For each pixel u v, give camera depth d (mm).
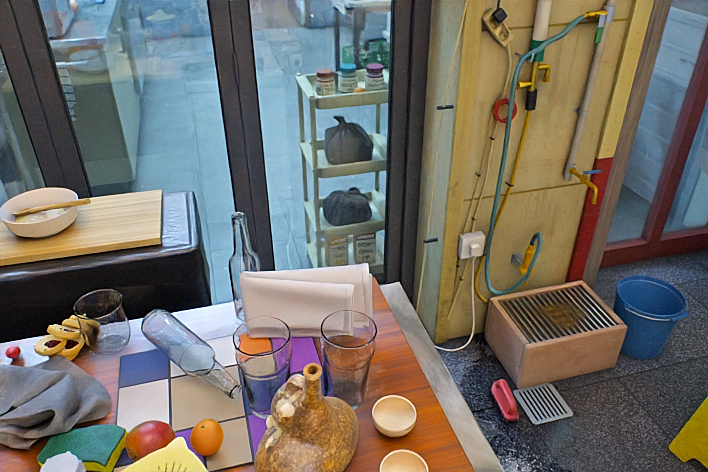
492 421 1953
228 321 1135
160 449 778
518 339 2011
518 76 1754
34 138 1711
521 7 1641
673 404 2012
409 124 2001
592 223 2135
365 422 933
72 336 1031
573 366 2082
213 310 1163
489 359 2193
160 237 1256
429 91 1926
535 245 2143
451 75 1694
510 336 2066
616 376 2120
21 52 1585
